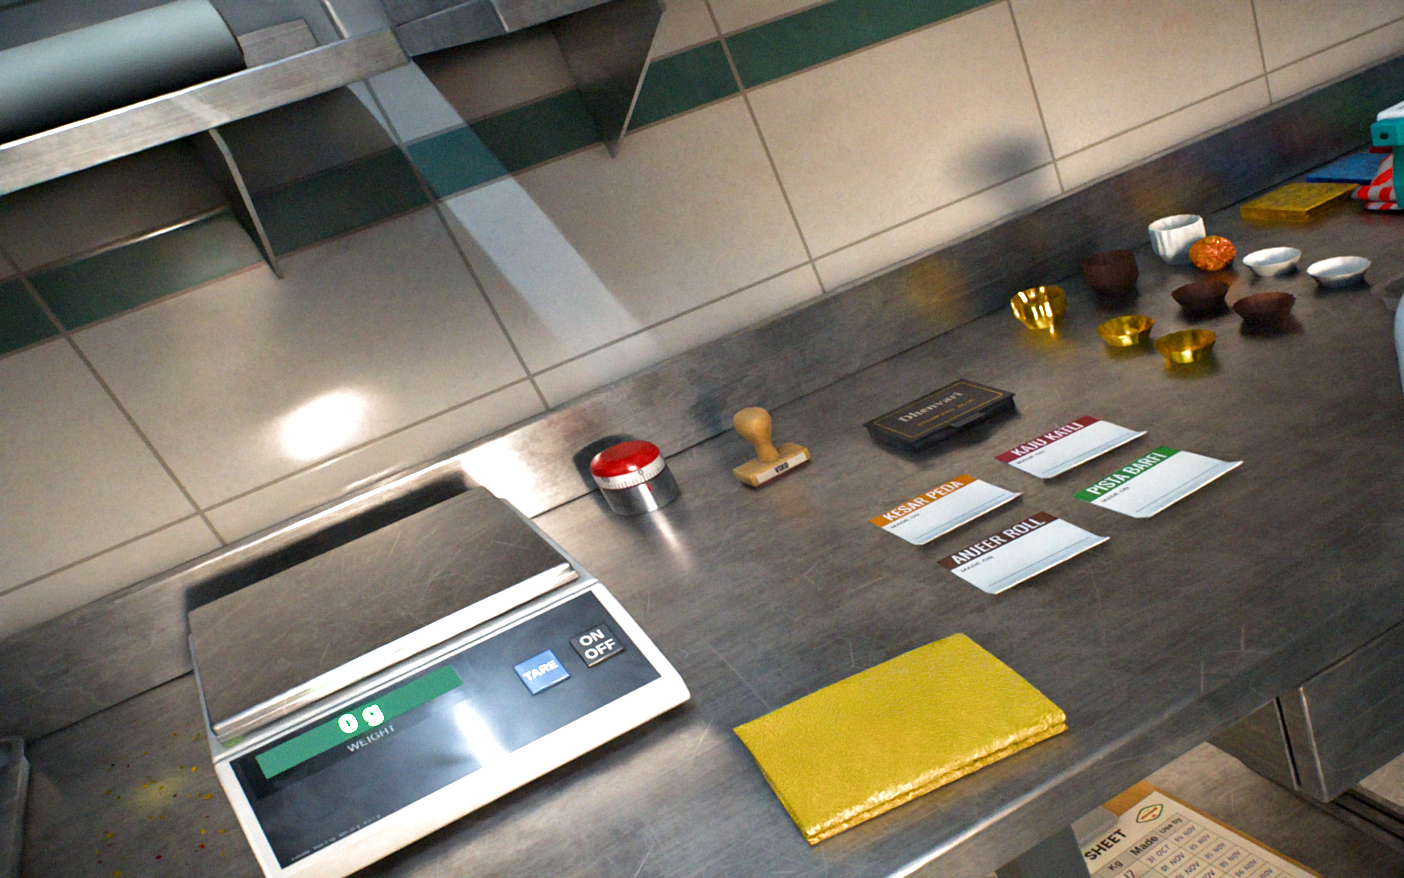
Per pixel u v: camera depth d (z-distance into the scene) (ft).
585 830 2.234
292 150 3.119
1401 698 2.373
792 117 3.683
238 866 2.440
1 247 2.911
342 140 3.163
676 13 3.437
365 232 3.255
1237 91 4.393
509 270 3.452
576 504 3.638
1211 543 2.504
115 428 3.136
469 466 3.498
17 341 2.984
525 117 3.345
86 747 3.102
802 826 2.038
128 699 3.289
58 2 2.815
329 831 2.247
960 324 4.088
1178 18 4.185
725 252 3.721
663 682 2.422
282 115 3.085
